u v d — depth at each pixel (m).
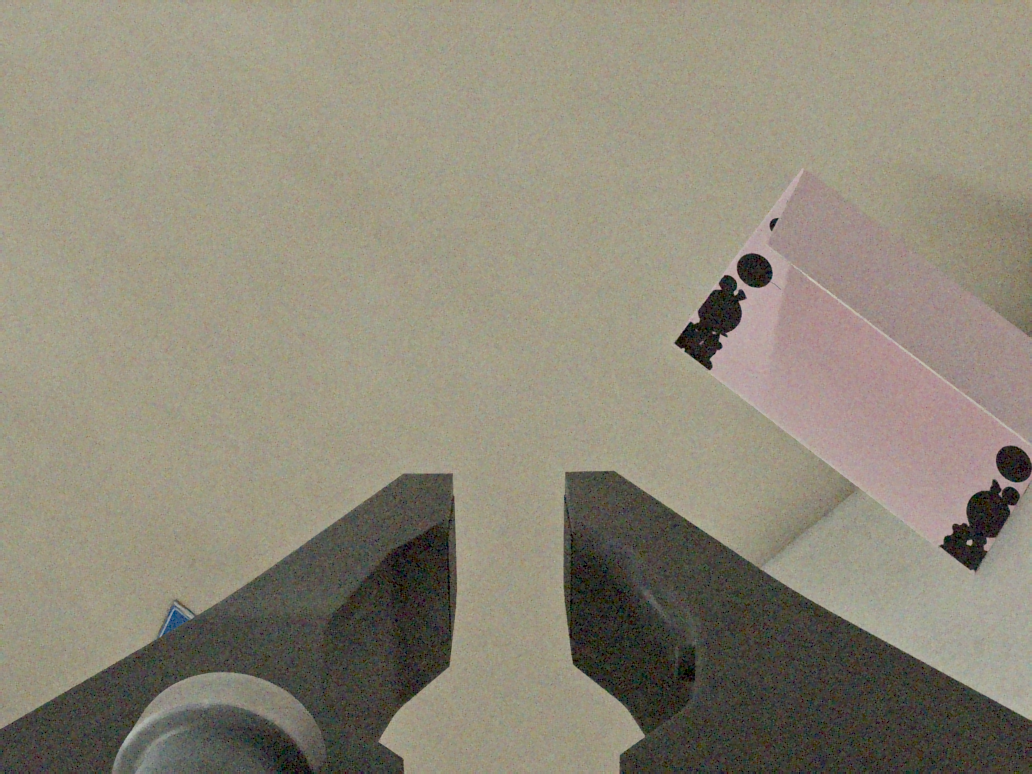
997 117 0.458
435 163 0.604
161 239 0.743
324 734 0.079
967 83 0.456
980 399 0.336
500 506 0.729
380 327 0.691
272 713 0.065
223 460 0.848
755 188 0.524
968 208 0.483
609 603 0.123
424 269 0.649
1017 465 0.410
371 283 0.675
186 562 0.955
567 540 0.138
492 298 0.636
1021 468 0.410
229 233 0.709
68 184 0.758
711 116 0.515
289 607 0.102
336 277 0.686
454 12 0.549
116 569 1.021
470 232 0.618
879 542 0.505
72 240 0.789
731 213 0.537
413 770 0.966
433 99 0.582
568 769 0.855
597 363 0.626
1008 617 0.356
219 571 0.938
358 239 0.660
